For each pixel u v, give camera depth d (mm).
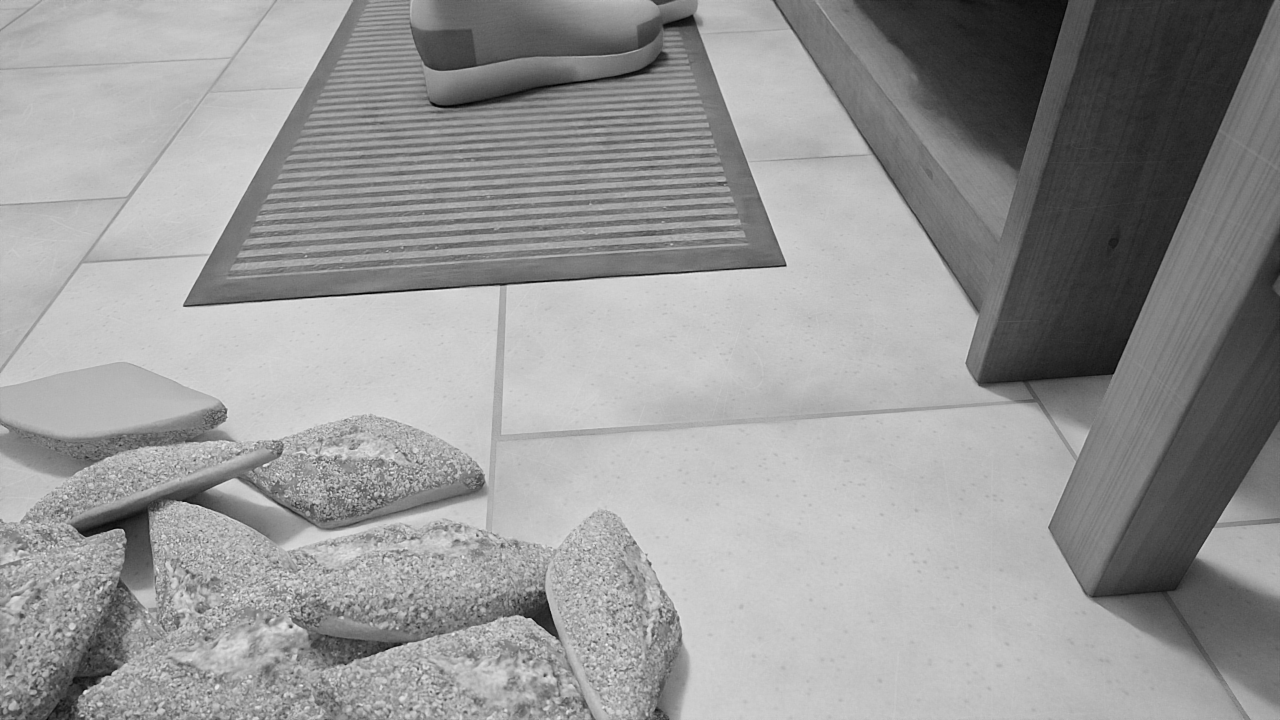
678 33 1023
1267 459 488
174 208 738
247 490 487
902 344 574
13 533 370
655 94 887
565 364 567
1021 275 488
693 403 535
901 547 446
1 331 608
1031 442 501
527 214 705
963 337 578
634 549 407
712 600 424
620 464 496
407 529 436
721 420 523
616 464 496
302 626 340
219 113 887
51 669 322
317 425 495
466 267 648
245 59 1005
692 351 574
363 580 346
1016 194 475
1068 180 452
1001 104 670
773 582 432
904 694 384
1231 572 430
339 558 414
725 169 758
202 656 339
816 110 860
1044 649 400
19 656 316
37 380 520
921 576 432
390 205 722
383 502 465
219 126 863
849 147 796
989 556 441
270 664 340
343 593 341
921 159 627
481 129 832
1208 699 379
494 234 682
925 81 708
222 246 680
